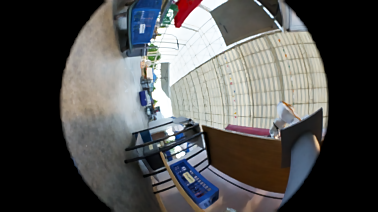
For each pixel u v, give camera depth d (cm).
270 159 23.4
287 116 21.2
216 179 62.1
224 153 57.2
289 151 9.4
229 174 53.7
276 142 22.2
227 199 30.2
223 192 40.5
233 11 69.9
